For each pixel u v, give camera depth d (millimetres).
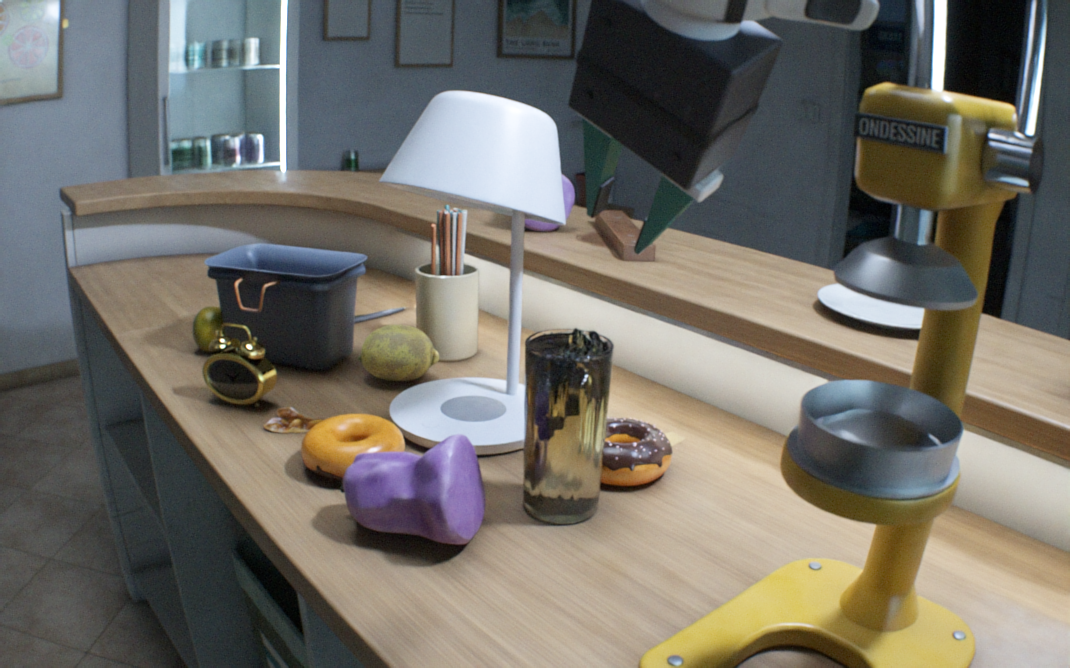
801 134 3939
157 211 1638
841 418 470
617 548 700
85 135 3024
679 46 391
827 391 500
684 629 559
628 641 577
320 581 633
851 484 424
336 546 684
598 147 508
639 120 443
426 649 561
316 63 3626
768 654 556
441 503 649
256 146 3106
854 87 3718
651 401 1012
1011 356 756
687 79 401
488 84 4274
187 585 1349
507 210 948
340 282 1033
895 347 775
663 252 1130
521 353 1162
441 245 1094
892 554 536
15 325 3021
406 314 1316
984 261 465
